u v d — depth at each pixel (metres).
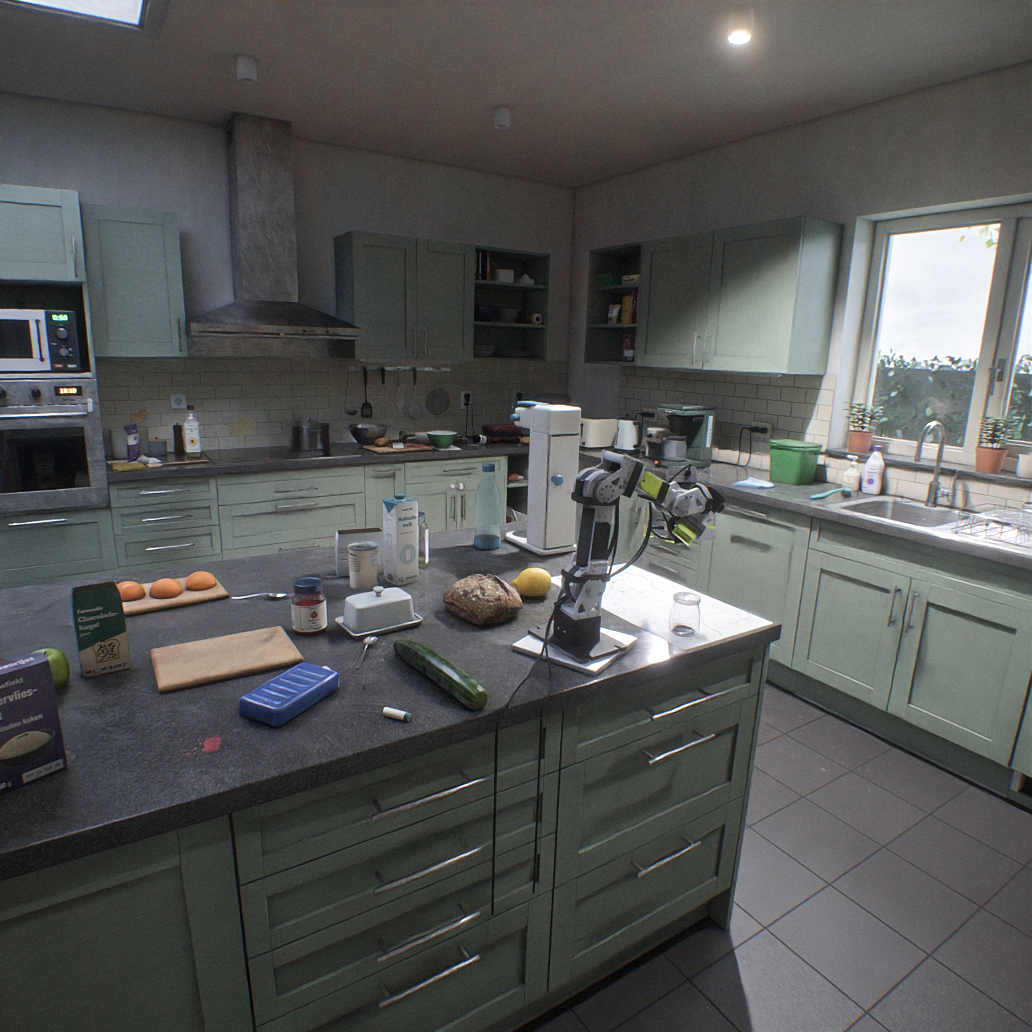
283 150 3.532
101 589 1.205
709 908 1.825
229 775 0.954
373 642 1.400
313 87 3.034
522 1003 1.396
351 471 3.785
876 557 2.626
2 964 0.835
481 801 1.207
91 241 3.117
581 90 3.006
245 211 3.498
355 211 4.060
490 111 3.311
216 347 3.809
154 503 3.273
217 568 1.842
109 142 3.326
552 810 1.312
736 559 3.226
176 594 1.584
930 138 2.803
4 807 0.863
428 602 1.640
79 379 2.989
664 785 1.502
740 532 3.189
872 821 2.225
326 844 1.052
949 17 2.190
